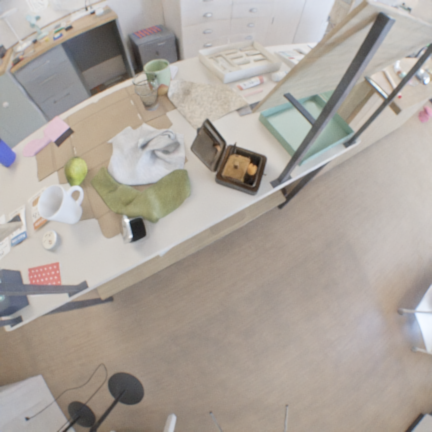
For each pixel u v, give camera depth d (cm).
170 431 77.4
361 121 68.2
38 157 55.5
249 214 118.1
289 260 126.3
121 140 54.0
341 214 136.3
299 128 59.4
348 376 100.6
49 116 134.9
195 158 55.3
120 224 44.5
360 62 17.5
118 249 47.6
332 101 25.5
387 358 102.1
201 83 62.6
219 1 114.9
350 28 14.3
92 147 56.2
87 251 47.2
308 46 85.4
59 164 54.5
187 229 49.5
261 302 118.5
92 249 47.4
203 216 50.5
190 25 129.0
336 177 145.5
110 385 97.6
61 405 89.0
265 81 66.6
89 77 160.9
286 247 128.8
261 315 116.0
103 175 50.9
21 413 59.7
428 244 129.6
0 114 97.1
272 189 53.0
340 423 87.8
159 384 101.3
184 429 90.9
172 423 85.4
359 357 104.6
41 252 46.5
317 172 84.3
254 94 63.9
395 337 106.9
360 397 93.8
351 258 126.6
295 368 105.0
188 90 62.7
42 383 90.9
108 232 48.5
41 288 30.4
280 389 100.6
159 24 146.3
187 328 113.2
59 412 85.0
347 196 140.9
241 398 99.2
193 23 128.0
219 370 105.4
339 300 118.0
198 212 50.8
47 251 46.7
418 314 93.7
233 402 98.3
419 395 86.1
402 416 81.7
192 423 92.7
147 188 51.5
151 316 114.7
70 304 73.2
